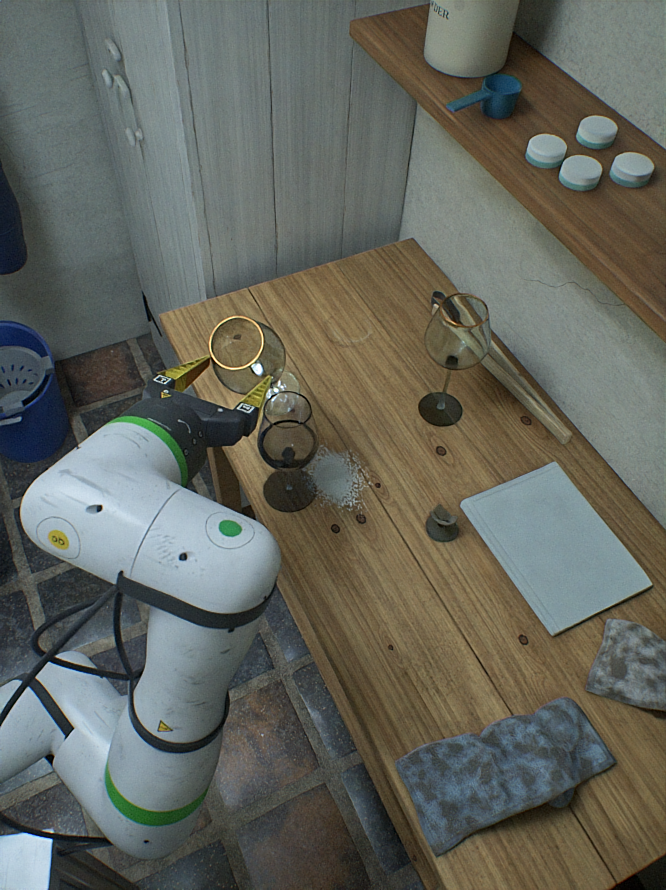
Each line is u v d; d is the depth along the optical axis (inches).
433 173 54.53
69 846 38.78
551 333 48.21
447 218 54.87
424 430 48.53
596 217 32.20
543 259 46.39
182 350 52.30
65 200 80.78
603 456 47.71
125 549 24.62
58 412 85.80
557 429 47.86
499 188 48.01
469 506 44.43
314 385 50.63
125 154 68.79
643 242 31.25
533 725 36.06
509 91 36.90
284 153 51.37
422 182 56.35
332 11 45.45
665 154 35.10
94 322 94.83
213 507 25.84
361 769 68.01
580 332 45.56
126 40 52.51
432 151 53.67
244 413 33.50
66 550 25.30
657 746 37.11
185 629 25.42
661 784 36.09
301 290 56.23
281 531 43.82
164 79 46.67
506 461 47.19
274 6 43.67
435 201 55.58
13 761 35.14
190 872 62.98
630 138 35.85
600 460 47.40
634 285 29.65
